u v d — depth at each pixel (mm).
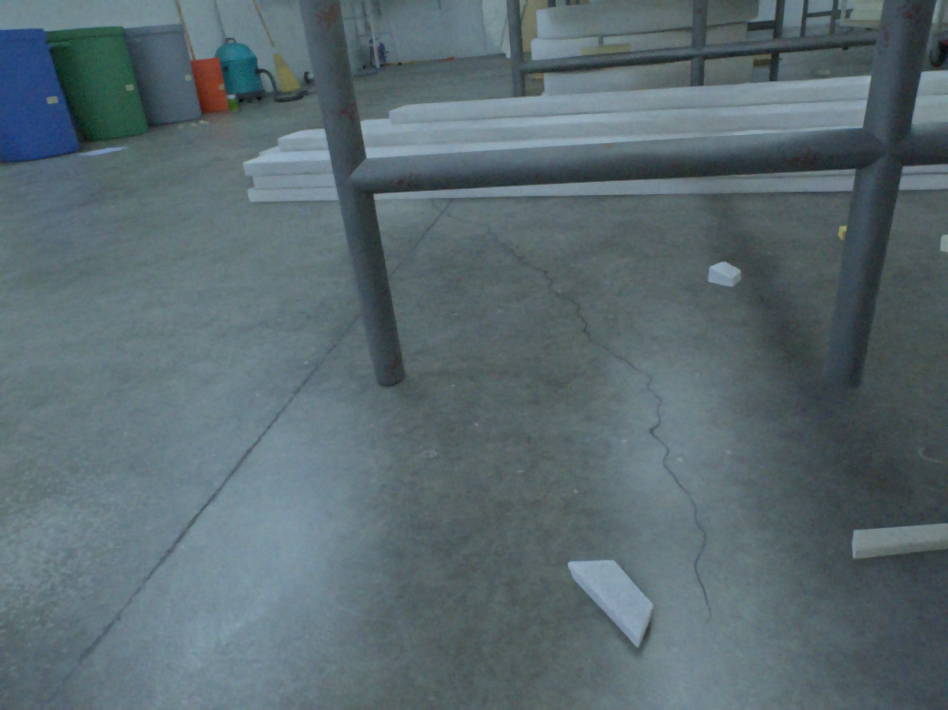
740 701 426
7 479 738
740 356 833
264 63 6084
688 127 1616
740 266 1107
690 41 2294
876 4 3967
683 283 1063
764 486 610
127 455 759
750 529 563
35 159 3276
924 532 525
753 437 679
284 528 620
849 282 694
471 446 712
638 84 2342
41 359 1031
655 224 1358
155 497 682
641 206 1488
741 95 1674
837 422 688
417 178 713
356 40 8302
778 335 873
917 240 1139
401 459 702
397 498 645
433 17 8557
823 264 1081
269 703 457
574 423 733
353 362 919
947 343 813
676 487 621
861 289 690
